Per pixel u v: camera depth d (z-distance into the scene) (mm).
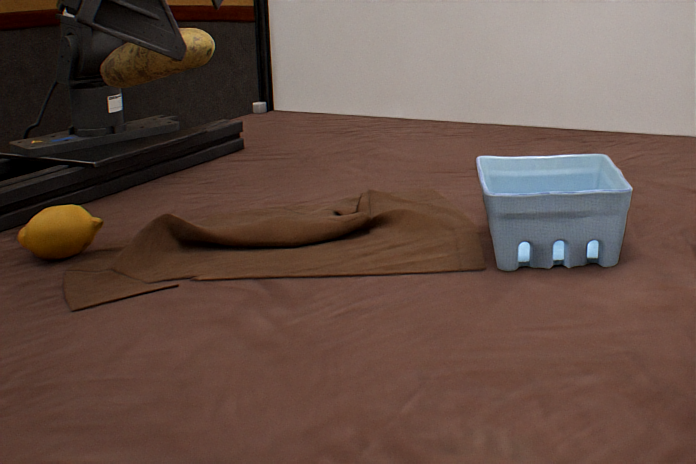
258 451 472
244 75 2618
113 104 1063
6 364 580
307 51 1510
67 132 1078
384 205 933
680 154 1161
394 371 561
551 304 666
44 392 541
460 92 1407
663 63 1272
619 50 1295
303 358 582
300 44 1514
